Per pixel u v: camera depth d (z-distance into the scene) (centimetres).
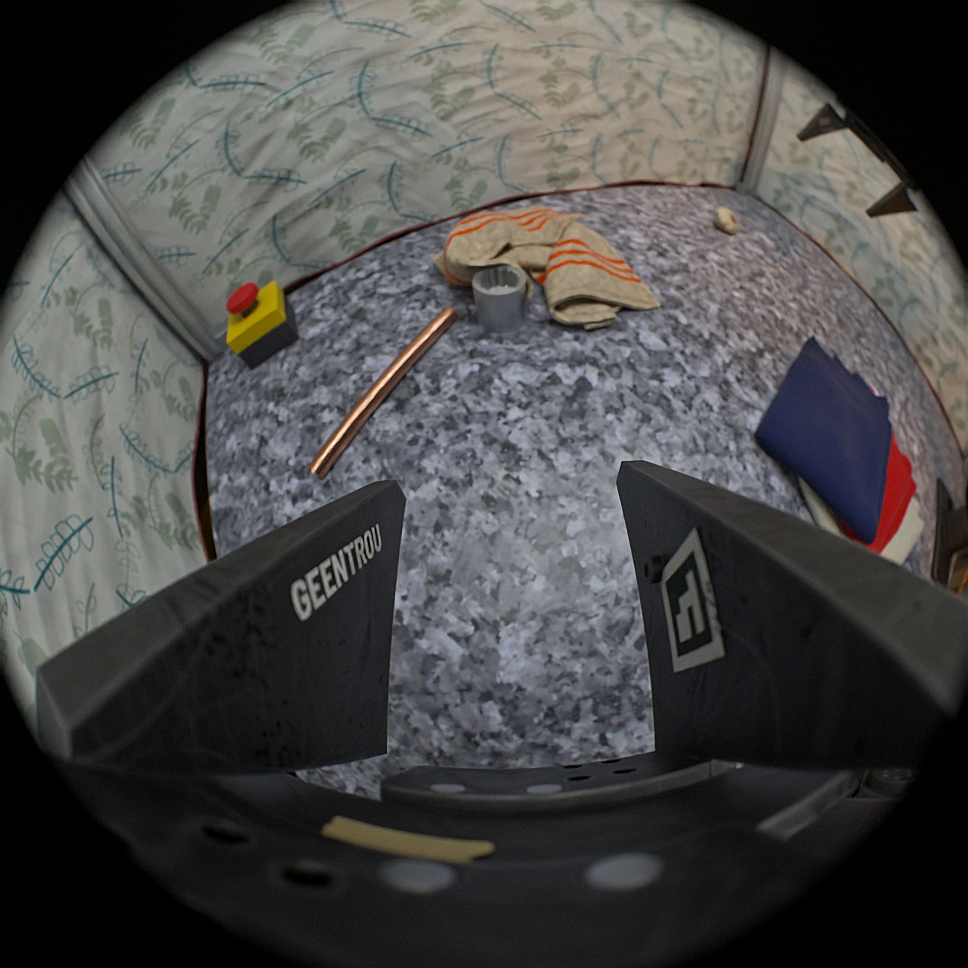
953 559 13.0
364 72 14.2
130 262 15.5
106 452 15.1
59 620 6.2
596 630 20.4
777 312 28.7
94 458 13.4
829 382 21.7
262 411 29.3
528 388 26.9
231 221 23.6
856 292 31.3
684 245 33.5
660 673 6.1
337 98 16.4
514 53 16.1
